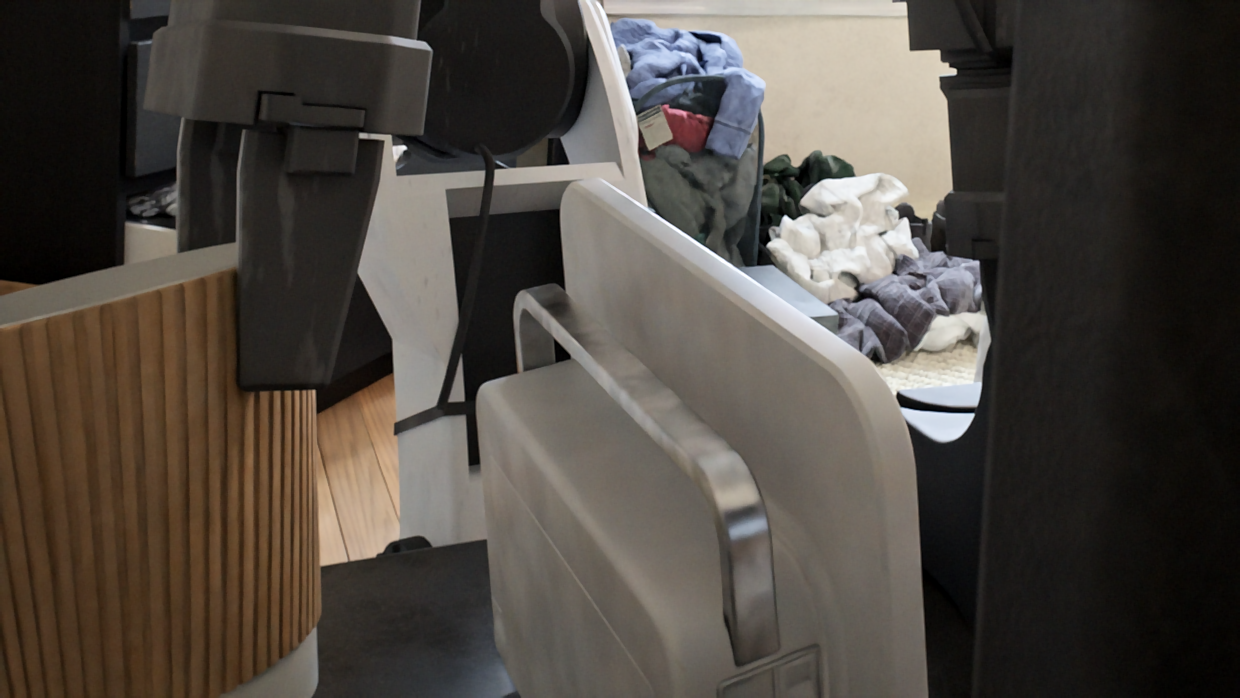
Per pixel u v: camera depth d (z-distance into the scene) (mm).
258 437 346
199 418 334
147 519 327
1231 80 66
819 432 379
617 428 471
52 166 2080
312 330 343
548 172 836
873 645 367
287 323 340
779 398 398
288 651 353
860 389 361
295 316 341
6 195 2116
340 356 2480
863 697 376
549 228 862
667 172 2960
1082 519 69
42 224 2096
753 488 376
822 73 3593
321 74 339
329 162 339
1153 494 67
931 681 551
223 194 424
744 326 413
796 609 383
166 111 376
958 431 627
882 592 360
